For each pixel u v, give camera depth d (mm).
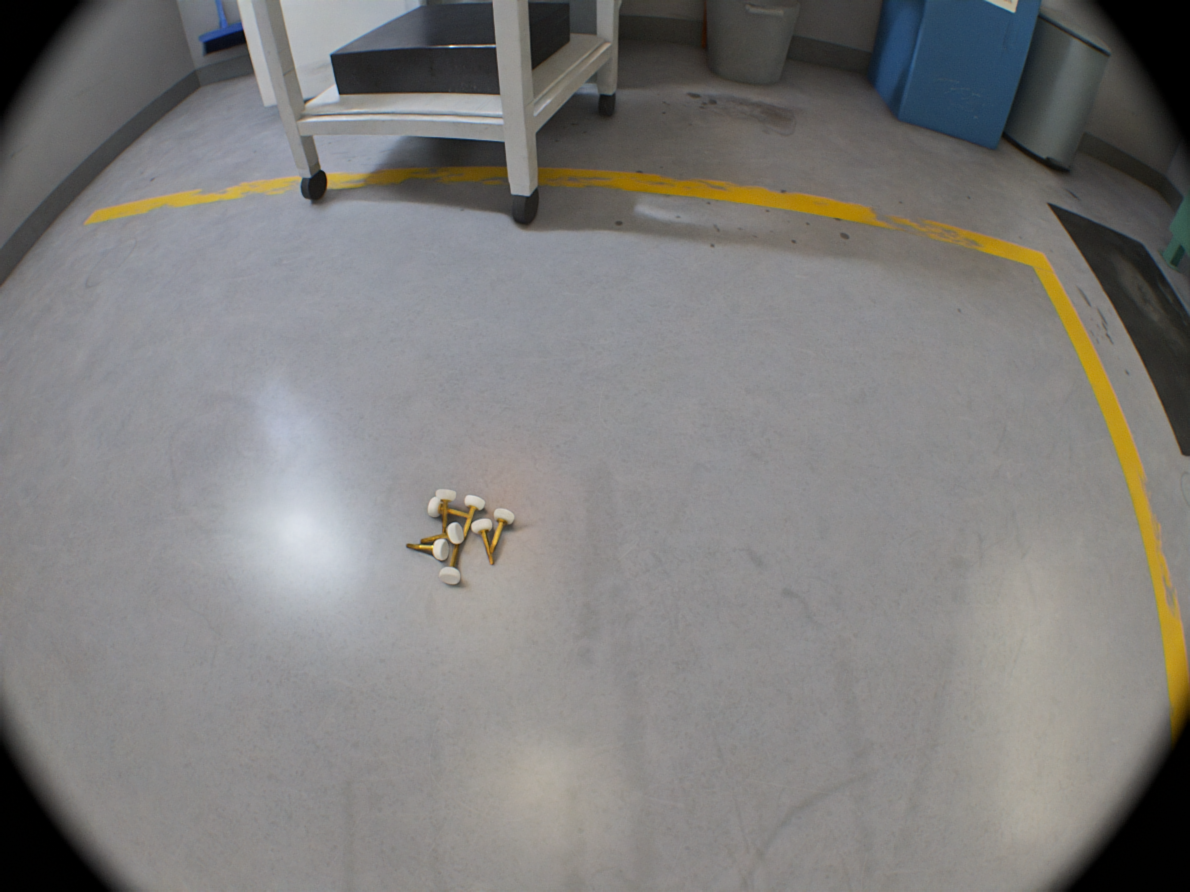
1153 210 1394
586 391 814
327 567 660
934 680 563
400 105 932
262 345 882
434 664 596
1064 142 1303
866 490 717
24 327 981
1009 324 914
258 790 492
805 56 1676
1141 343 904
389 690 576
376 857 463
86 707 510
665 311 905
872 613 619
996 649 575
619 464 745
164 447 762
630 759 537
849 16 1506
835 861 453
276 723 542
